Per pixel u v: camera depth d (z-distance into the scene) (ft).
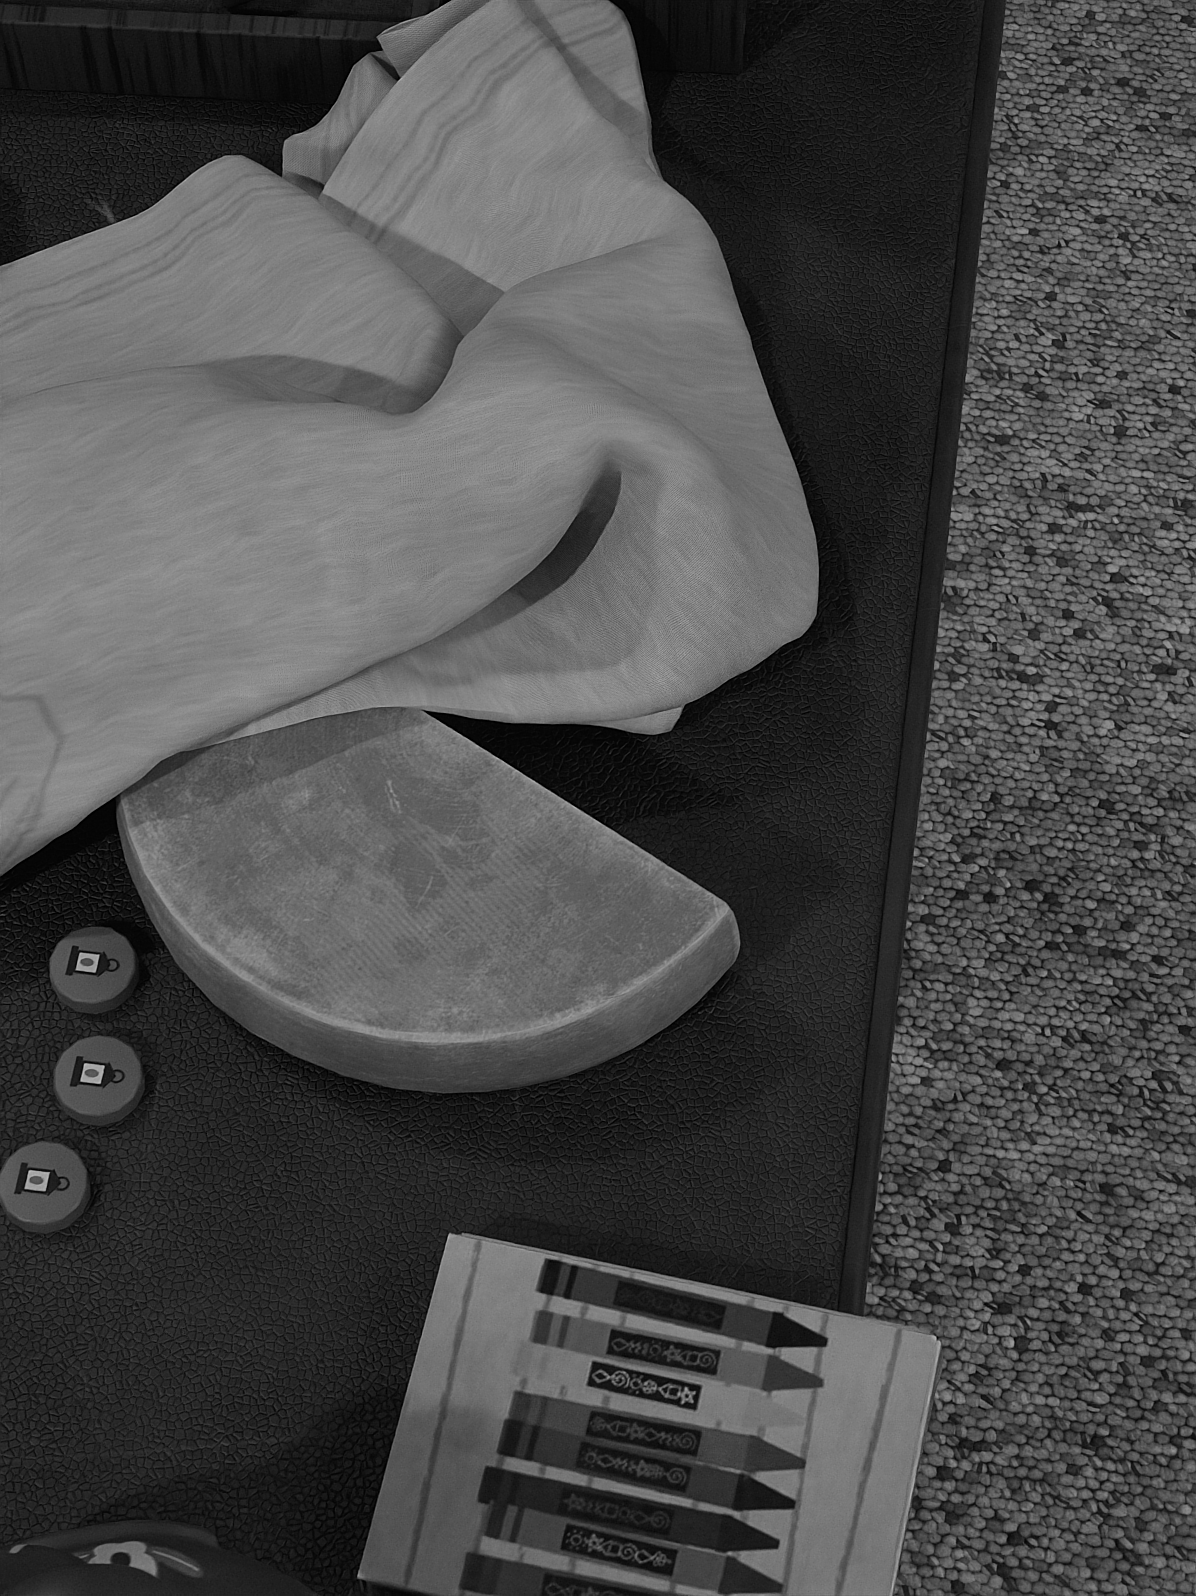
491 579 2.371
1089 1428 4.668
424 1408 2.202
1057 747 5.167
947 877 5.065
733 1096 2.346
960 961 5.000
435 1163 2.324
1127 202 5.650
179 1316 2.273
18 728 2.368
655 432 2.349
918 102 2.752
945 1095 4.900
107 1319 2.272
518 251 2.647
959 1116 4.885
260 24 2.691
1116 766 5.152
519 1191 2.314
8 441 2.484
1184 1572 4.574
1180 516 5.361
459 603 2.372
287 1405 2.244
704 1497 2.173
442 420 2.324
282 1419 2.239
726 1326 2.226
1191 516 5.361
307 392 2.521
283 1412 2.242
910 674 2.514
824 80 2.764
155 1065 2.359
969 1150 4.860
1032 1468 4.642
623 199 2.626
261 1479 2.221
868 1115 2.349
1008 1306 4.751
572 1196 2.312
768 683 2.499
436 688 2.377
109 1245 2.297
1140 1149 4.860
